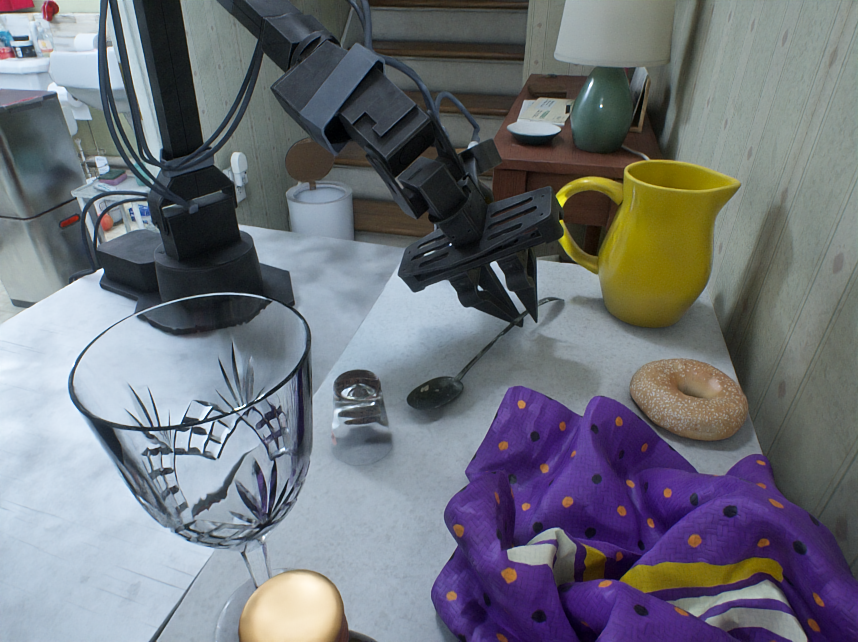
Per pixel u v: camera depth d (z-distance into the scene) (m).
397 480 0.384
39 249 1.909
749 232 0.548
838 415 0.342
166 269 0.673
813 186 0.419
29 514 0.465
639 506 0.359
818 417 0.366
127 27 1.438
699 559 0.275
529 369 0.489
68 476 0.500
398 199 0.447
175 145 0.622
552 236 0.437
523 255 0.469
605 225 1.076
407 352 0.510
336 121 0.436
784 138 0.489
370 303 0.754
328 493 0.375
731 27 0.715
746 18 0.653
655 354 0.507
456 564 0.303
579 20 0.909
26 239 1.889
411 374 0.483
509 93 2.596
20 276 1.997
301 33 0.427
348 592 0.316
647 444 0.388
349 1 0.440
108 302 0.756
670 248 0.486
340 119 0.419
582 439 0.362
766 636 0.260
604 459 0.349
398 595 0.314
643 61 0.903
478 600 0.291
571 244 0.561
